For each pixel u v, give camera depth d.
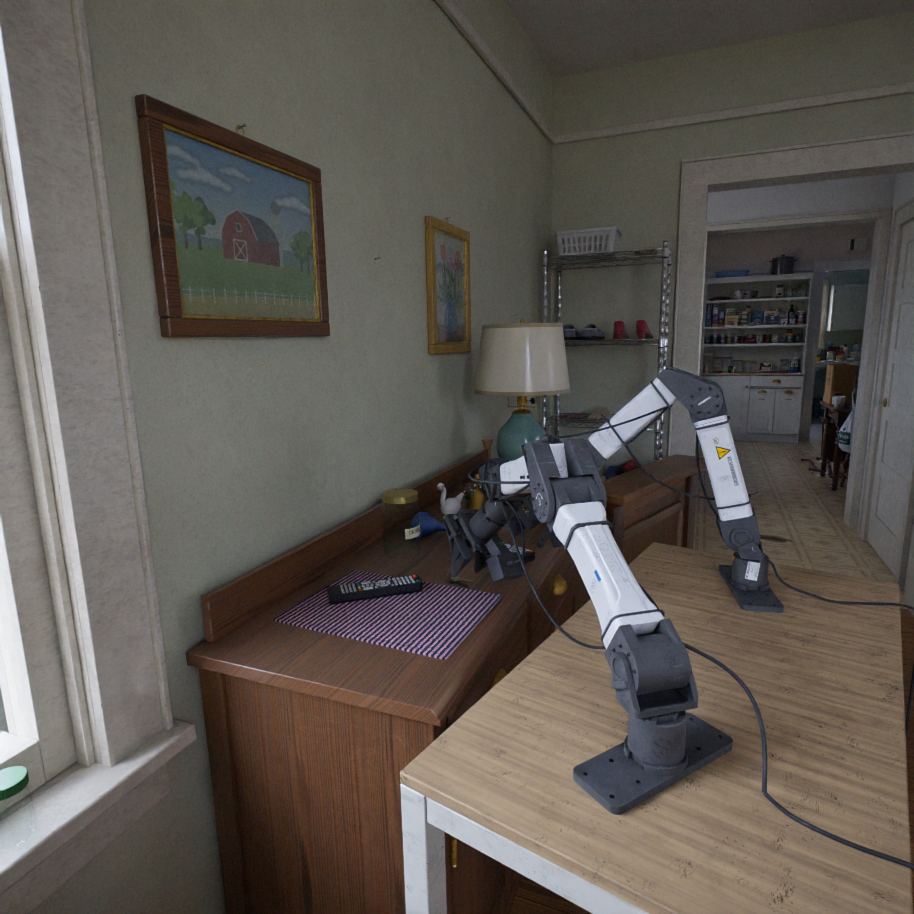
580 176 3.227
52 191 0.789
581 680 0.869
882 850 0.574
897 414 3.596
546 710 0.801
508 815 0.627
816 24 2.693
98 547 0.878
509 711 0.801
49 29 0.775
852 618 1.037
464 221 2.159
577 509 0.830
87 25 0.842
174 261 0.972
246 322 1.132
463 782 0.675
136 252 0.932
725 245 7.871
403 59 1.682
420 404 1.902
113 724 0.916
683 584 1.194
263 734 1.023
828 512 4.757
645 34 2.748
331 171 1.395
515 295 2.777
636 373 3.305
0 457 0.804
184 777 1.079
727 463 1.117
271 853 1.071
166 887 1.055
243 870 1.104
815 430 8.677
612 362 3.342
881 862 0.562
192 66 1.012
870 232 7.262
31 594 0.851
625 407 1.177
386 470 1.718
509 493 1.068
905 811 0.620
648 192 3.116
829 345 10.047
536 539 1.546
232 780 1.065
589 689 0.847
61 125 0.796
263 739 1.025
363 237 1.538
